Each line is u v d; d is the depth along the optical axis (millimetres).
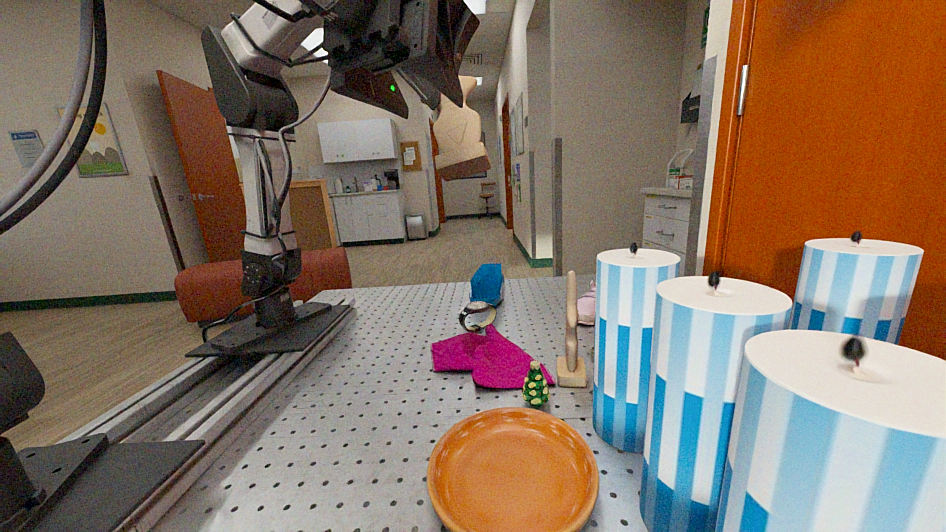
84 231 3272
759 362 148
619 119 2270
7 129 3028
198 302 2564
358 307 845
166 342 2448
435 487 304
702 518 239
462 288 935
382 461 372
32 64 2896
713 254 781
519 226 4711
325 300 914
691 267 893
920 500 111
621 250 368
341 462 370
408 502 319
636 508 298
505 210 6984
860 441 115
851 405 119
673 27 2133
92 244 3306
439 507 281
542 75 3246
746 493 155
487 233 6280
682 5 2102
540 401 423
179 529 308
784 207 611
